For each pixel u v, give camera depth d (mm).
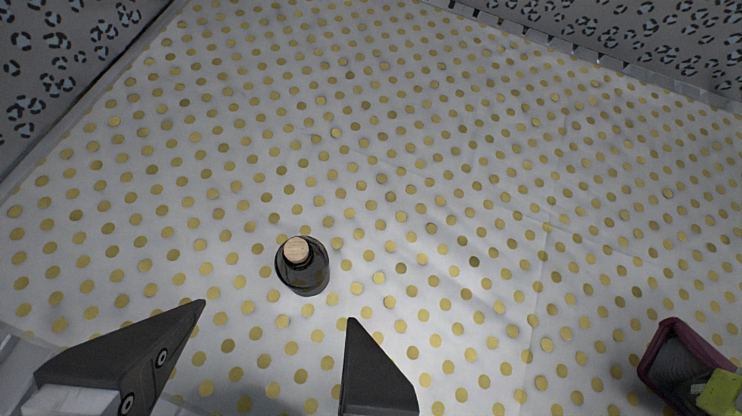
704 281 329
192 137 331
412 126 364
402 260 305
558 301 305
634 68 439
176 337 136
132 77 351
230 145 332
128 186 305
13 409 236
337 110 362
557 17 425
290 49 389
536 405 270
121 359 109
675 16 378
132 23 364
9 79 277
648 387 284
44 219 286
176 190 308
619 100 413
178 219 298
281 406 251
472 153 359
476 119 377
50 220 286
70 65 319
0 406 234
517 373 278
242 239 297
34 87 296
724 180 381
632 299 314
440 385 268
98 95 338
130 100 340
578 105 402
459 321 289
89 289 269
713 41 386
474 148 362
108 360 108
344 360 146
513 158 362
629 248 334
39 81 298
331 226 310
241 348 264
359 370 123
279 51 386
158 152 321
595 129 390
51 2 285
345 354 139
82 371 102
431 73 397
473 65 409
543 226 334
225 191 313
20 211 286
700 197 368
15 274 267
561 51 436
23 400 241
